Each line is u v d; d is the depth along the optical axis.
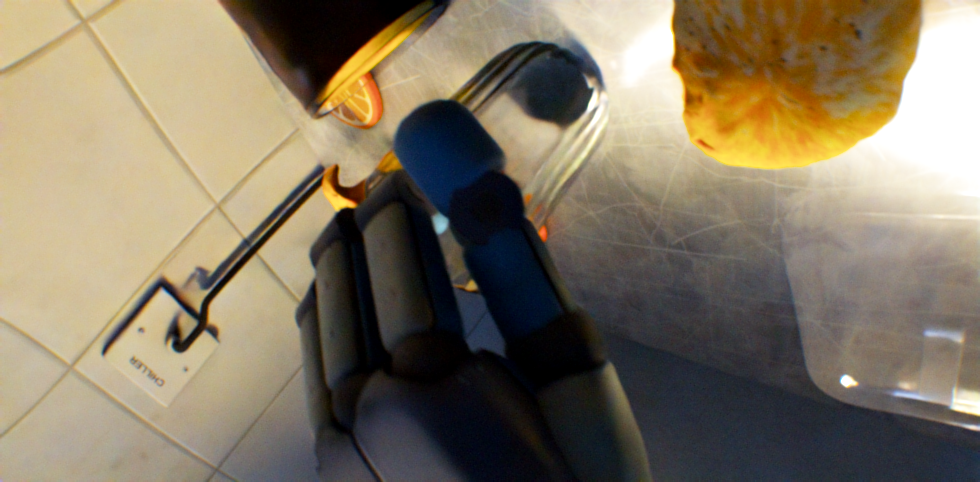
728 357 0.330
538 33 0.231
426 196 0.104
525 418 0.085
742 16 0.113
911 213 0.174
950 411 0.229
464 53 0.269
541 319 0.094
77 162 0.330
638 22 0.197
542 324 0.094
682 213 0.262
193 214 0.423
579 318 0.096
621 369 0.866
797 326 0.266
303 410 0.560
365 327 0.102
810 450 0.648
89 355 0.361
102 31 0.321
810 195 0.203
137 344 0.388
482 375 0.086
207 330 0.445
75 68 0.313
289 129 0.482
